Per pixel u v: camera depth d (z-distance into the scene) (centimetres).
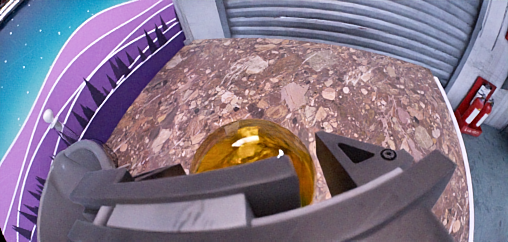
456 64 74.0
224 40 81.2
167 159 43.0
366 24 95.0
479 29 40.4
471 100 84.9
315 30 113.7
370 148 6.9
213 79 61.8
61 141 29.8
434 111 40.3
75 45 30.4
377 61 58.8
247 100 52.9
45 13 14.3
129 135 50.3
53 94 25.7
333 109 46.8
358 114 44.6
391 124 40.8
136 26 53.8
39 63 18.1
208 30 149.6
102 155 16.4
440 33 68.7
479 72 65.3
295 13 108.6
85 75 37.5
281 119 47.0
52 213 12.2
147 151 45.3
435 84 47.6
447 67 81.2
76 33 29.3
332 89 51.6
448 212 21.1
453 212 20.4
